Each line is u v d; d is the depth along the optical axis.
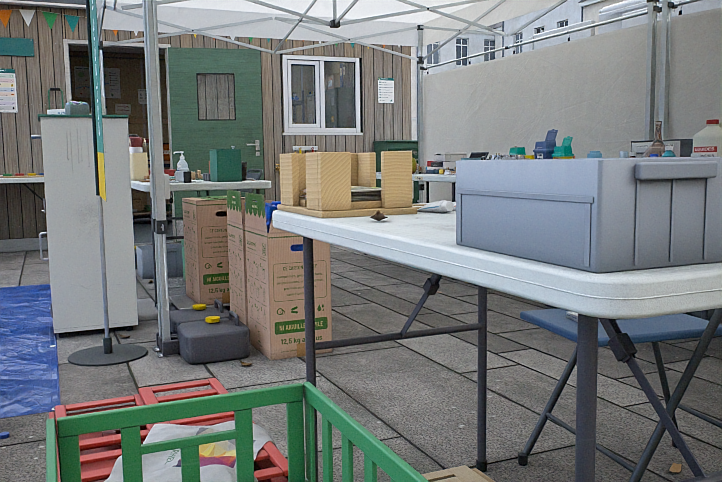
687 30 4.166
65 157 3.505
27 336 3.628
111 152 3.587
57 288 3.547
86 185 3.555
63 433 1.035
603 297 0.742
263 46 7.991
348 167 1.556
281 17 6.199
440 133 6.863
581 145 5.058
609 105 4.796
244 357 3.165
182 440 1.106
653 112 4.393
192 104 7.647
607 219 0.755
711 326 1.655
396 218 1.502
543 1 5.321
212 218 3.824
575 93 5.081
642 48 4.498
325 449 1.109
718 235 0.818
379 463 0.917
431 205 1.642
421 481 0.816
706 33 4.052
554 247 0.821
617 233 0.762
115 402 1.686
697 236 0.806
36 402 2.620
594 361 0.885
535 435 2.029
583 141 5.037
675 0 5.413
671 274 0.756
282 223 1.718
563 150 4.475
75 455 1.046
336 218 1.524
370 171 1.792
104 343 3.226
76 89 9.933
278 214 1.746
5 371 3.020
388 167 1.594
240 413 1.141
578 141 5.083
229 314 3.312
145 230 9.201
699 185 0.800
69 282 3.567
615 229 0.760
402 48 8.669
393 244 1.168
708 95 4.060
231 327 3.171
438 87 6.850
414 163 5.684
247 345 3.165
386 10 6.712
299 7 6.417
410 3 5.311
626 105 4.656
